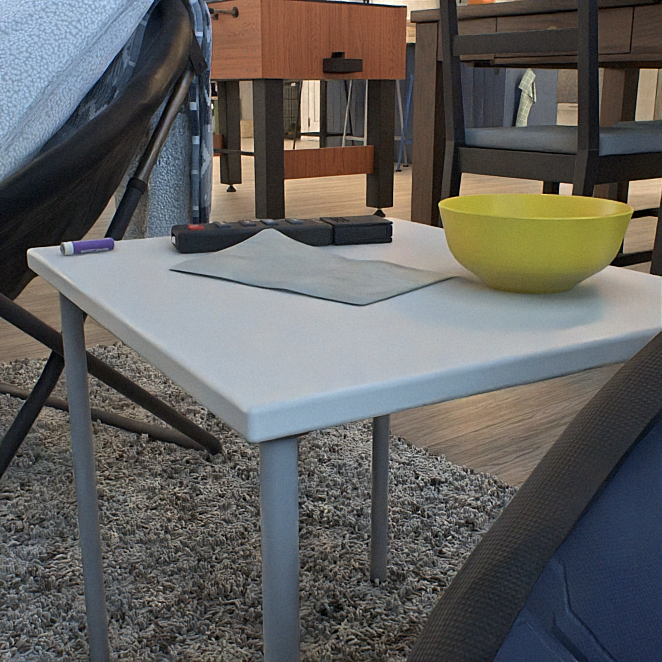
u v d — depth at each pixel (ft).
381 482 3.164
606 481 0.852
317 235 2.458
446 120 6.927
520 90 19.559
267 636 1.448
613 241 1.835
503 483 4.233
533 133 6.485
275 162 11.450
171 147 4.383
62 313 2.448
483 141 6.865
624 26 6.014
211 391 1.343
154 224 4.542
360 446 4.535
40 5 3.499
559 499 0.823
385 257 2.318
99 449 4.479
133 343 1.668
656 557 0.828
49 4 3.489
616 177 6.219
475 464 4.447
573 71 24.049
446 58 6.741
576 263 1.808
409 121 21.758
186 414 4.948
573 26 6.330
